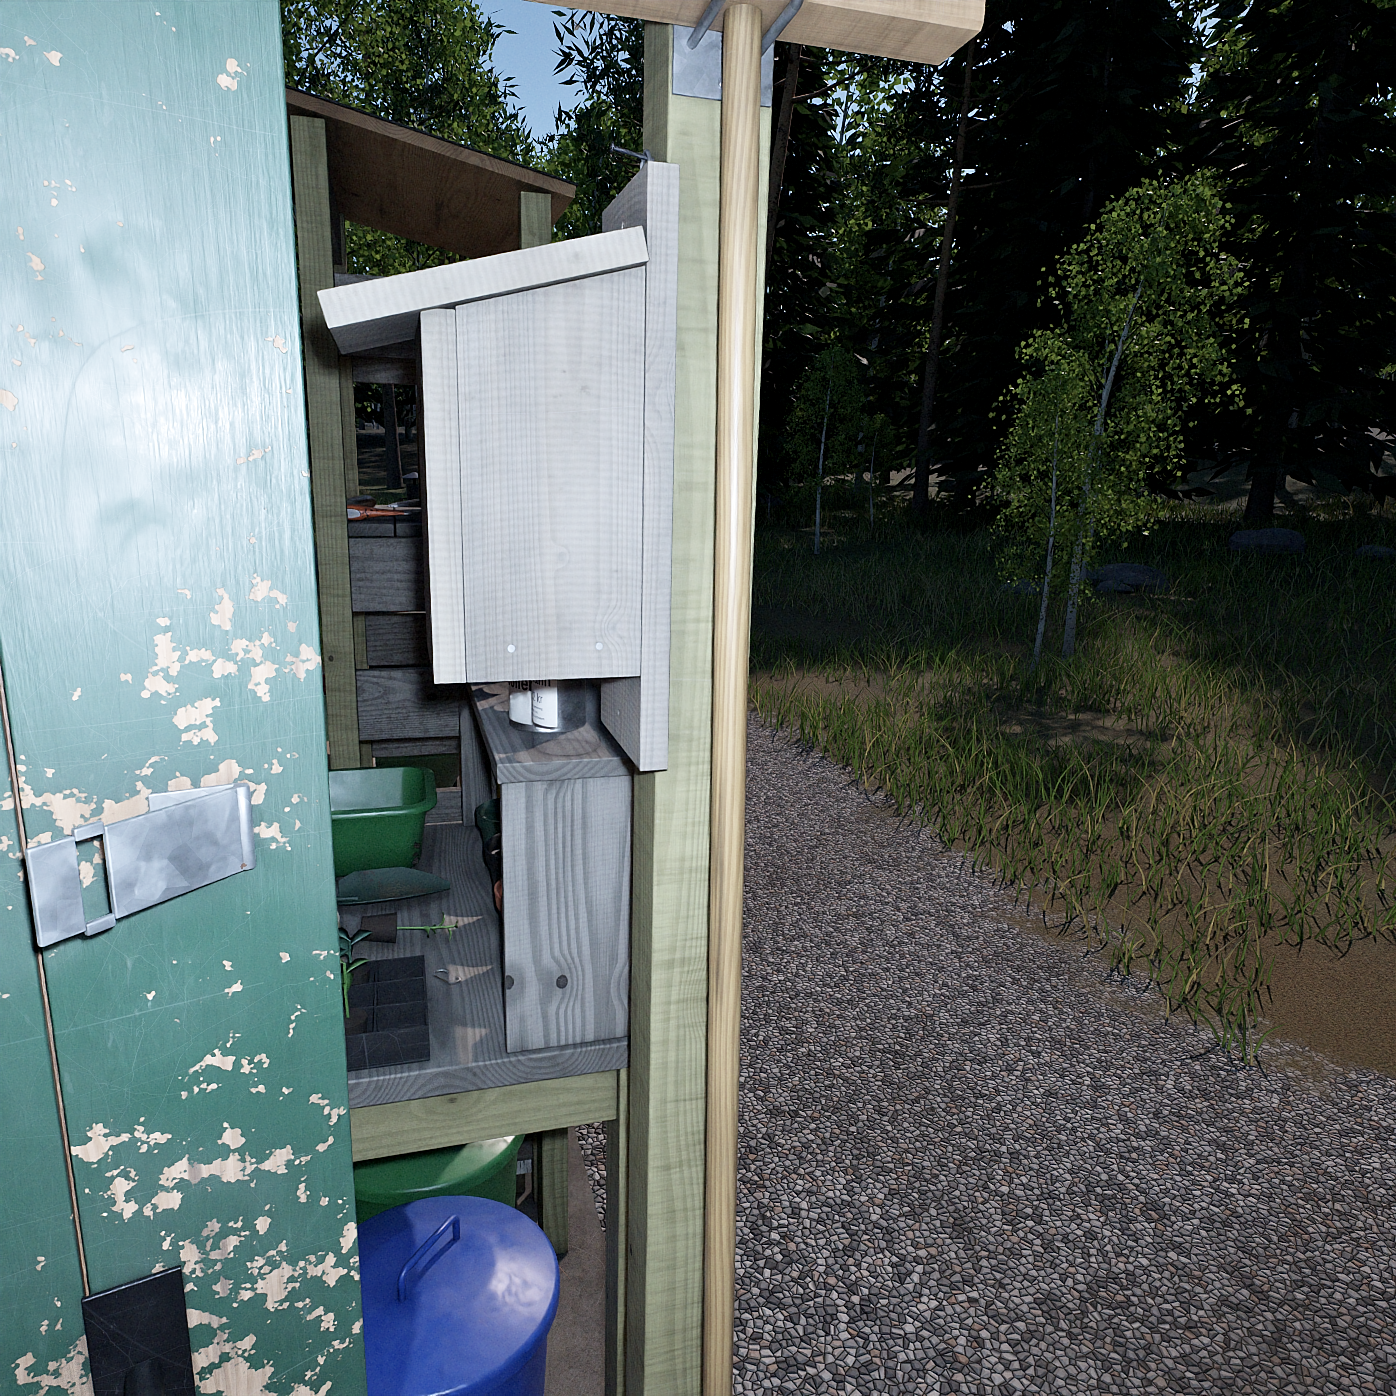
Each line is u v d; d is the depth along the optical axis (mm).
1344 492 14660
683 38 643
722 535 663
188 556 402
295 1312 500
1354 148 16586
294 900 454
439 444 628
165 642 405
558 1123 1089
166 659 406
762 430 20333
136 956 425
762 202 684
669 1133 843
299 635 430
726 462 653
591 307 635
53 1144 425
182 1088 447
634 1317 929
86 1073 425
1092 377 7826
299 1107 478
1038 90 19116
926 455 20500
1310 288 16813
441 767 3124
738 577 666
